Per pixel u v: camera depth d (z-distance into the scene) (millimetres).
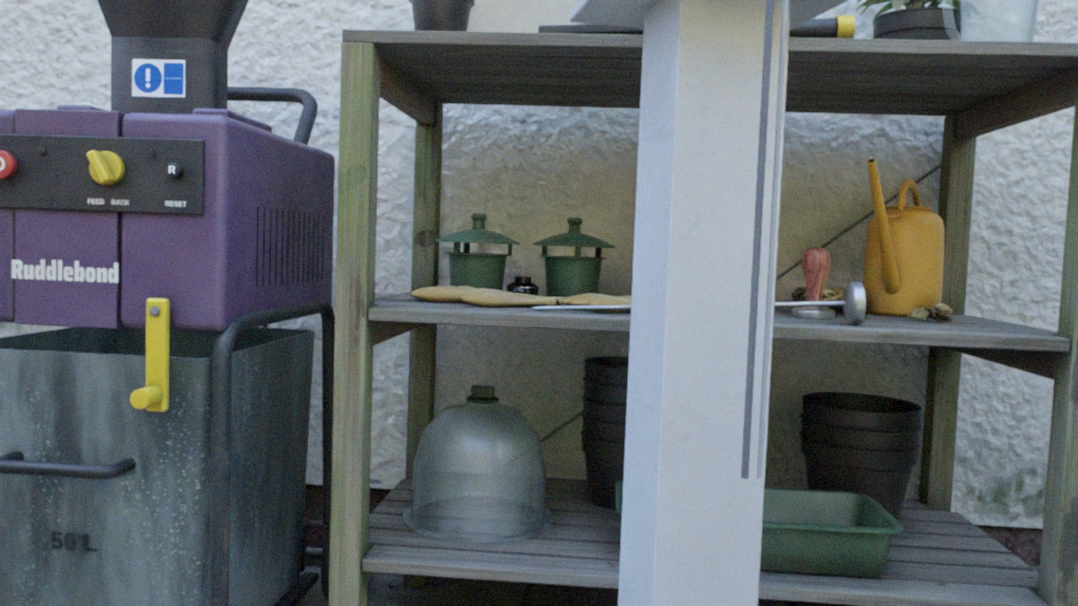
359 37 1026
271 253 1092
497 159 1492
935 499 1394
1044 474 1451
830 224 1454
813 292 1166
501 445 1523
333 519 1061
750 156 723
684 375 725
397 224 1513
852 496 1195
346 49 1024
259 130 1044
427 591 1460
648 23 784
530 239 1496
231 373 977
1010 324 1178
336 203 1520
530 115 1483
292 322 1539
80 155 960
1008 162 1425
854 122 1441
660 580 734
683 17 703
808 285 1170
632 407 803
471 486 1405
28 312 981
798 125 1448
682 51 705
